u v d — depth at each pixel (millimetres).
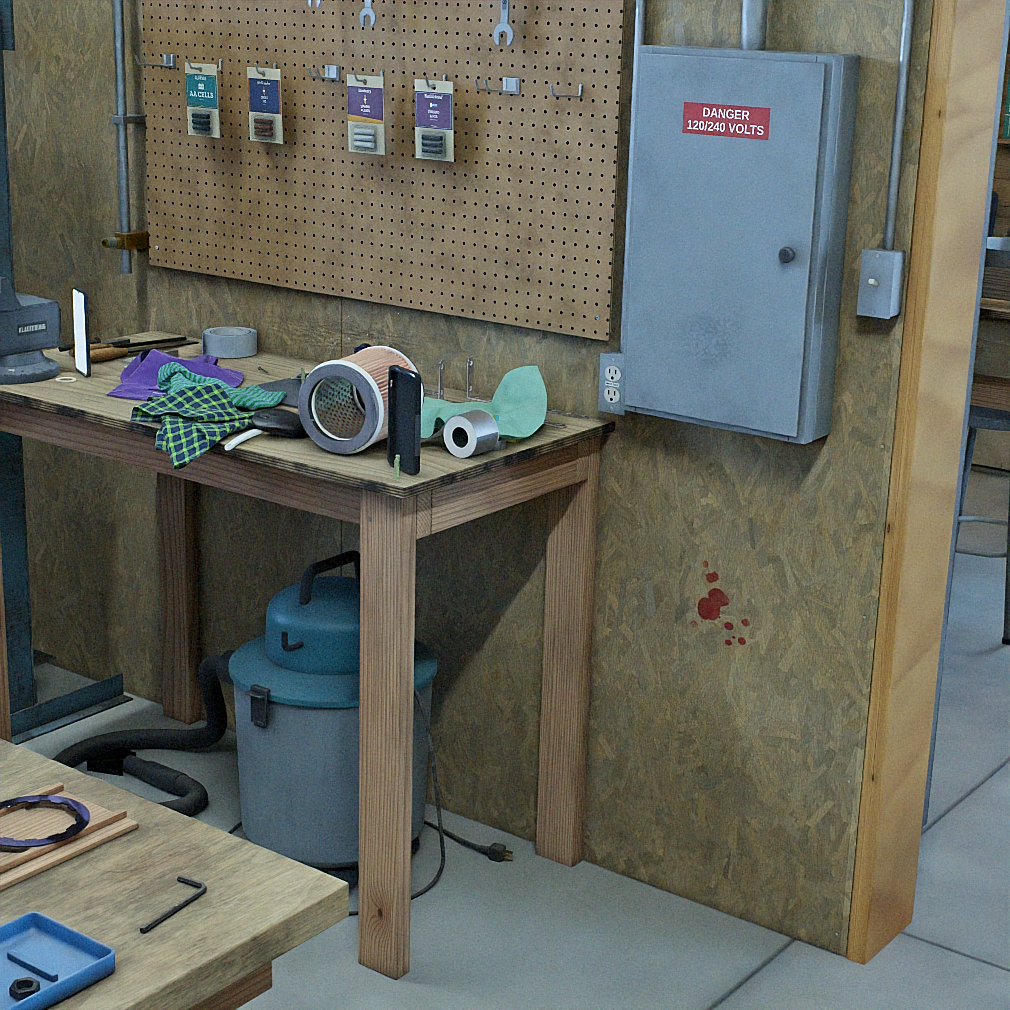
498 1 3210
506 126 3257
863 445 2983
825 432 2998
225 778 3862
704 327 3000
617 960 3191
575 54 3136
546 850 3546
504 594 3522
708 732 3297
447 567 3597
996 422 4678
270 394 3325
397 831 3026
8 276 3782
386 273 3502
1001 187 6853
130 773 3872
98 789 1847
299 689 3254
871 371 2946
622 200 3167
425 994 3067
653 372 3080
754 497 3132
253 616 3974
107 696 4234
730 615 3214
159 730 3987
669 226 3000
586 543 3331
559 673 3431
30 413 3445
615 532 3328
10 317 3423
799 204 2847
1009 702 4396
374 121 3376
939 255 2864
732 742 3269
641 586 3318
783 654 3164
